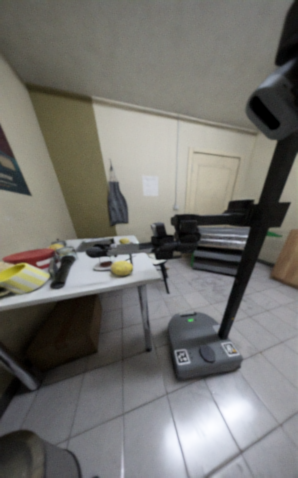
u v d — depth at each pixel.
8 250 0.614
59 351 0.600
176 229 0.339
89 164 1.279
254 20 0.686
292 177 1.370
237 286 0.488
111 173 1.364
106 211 1.506
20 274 0.328
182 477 0.361
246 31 0.727
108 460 0.390
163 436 0.429
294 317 0.893
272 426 0.443
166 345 0.726
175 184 1.612
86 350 0.661
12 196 0.687
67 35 0.724
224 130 1.516
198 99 1.153
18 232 0.689
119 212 1.534
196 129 1.426
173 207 1.717
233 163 1.724
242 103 1.208
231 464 0.378
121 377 0.588
